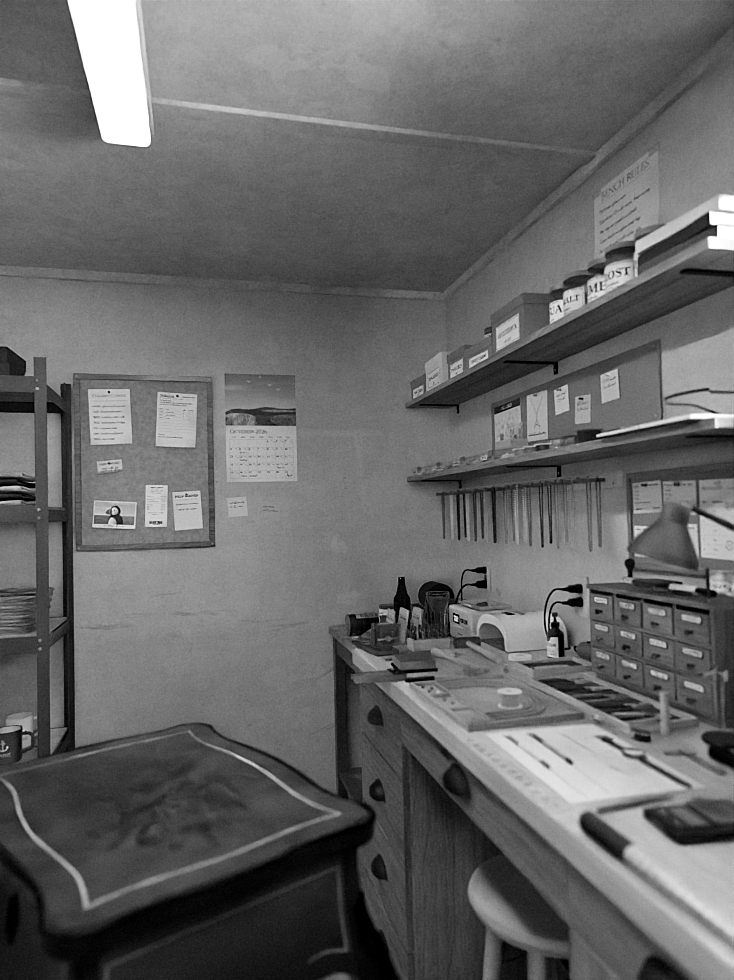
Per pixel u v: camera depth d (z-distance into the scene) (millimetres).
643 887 718
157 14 1279
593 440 1519
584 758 1080
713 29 1359
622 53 1421
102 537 2552
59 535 2525
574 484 1934
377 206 2088
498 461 1989
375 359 2848
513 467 2012
